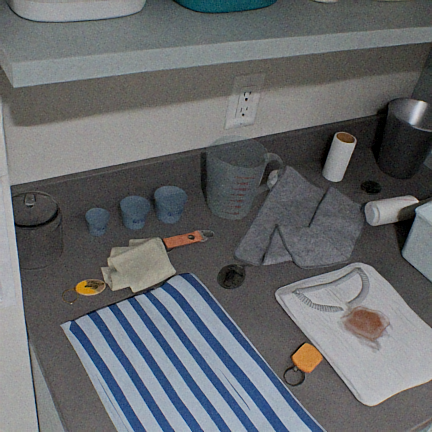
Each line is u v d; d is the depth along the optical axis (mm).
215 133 1049
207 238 978
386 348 845
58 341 773
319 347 833
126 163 972
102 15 569
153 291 868
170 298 855
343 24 686
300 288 902
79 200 953
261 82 1018
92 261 901
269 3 681
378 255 1029
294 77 1063
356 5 756
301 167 1215
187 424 703
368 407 771
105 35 547
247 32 612
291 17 674
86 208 973
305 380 790
